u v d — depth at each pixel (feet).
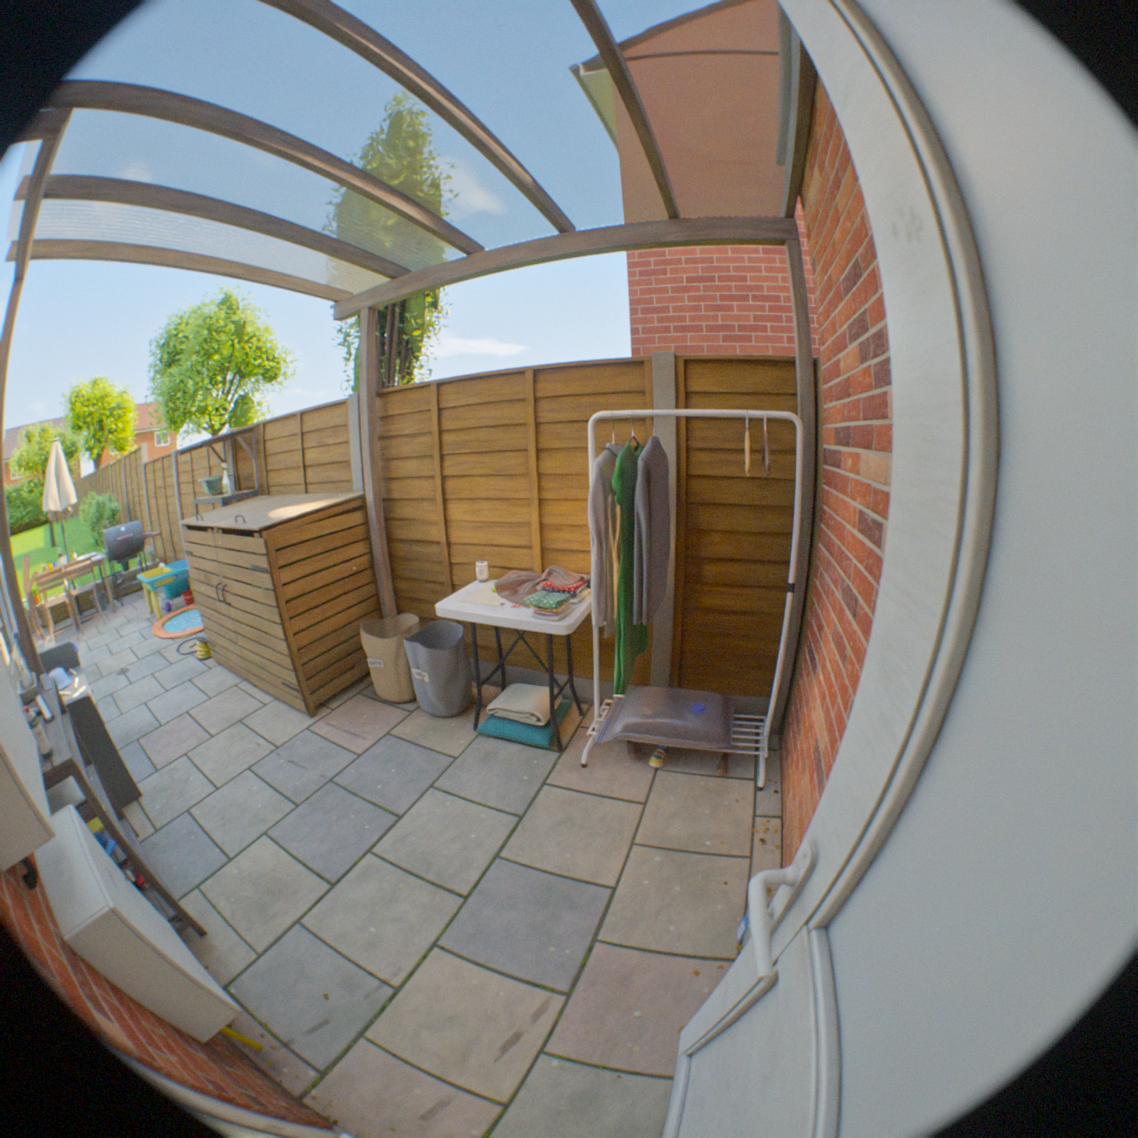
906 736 0.718
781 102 2.550
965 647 0.609
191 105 1.149
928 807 0.615
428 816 4.983
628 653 5.623
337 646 7.694
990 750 0.470
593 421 5.596
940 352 0.600
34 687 1.707
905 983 0.359
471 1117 0.928
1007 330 0.431
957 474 0.601
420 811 5.060
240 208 3.435
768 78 2.205
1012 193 0.265
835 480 4.252
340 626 7.761
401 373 11.222
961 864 0.423
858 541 3.360
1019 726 0.407
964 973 0.223
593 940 3.208
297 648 6.708
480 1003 2.345
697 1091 0.971
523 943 3.151
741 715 6.320
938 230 0.477
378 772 5.757
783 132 3.065
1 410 1.370
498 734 6.712
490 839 4.668
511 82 2.590
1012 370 0.445
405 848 4.357
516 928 3.346
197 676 7.610
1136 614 0.186
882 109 0.439
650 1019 2.166
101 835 1.554
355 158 3.439
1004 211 0.310
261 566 6.215
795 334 5.194
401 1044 1.658
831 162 2.461
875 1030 0.319
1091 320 0.215
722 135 3.393
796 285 4.883
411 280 6.770
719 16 1.462
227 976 1.610
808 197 3.634
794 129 2.731
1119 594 0.226
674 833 4.699
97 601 9.271
